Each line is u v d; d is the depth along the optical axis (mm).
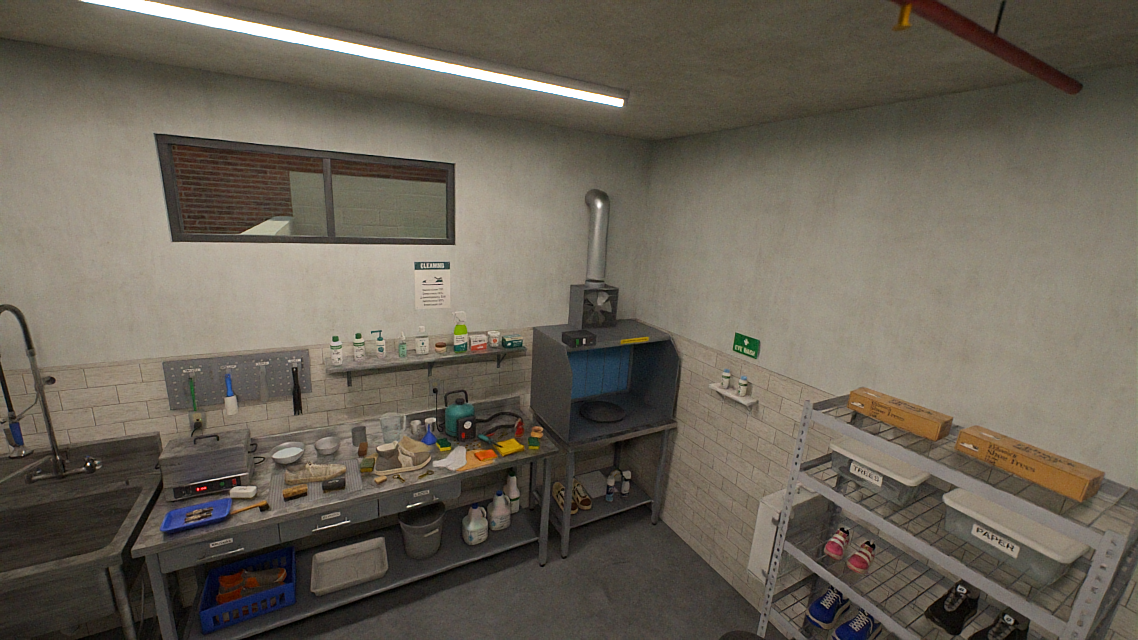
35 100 1834
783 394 2495
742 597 2841
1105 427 1464
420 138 2560
